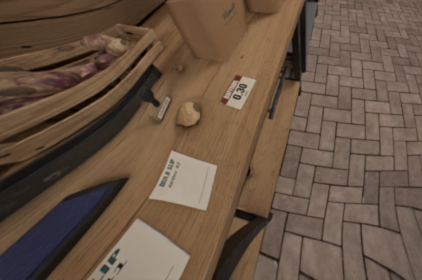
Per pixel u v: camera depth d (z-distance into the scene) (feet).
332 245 1.901
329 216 2.200
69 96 0.778
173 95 1.057
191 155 0.764
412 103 3.735
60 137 0.788
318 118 3.687
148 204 0.581
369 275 1.742
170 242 0.504
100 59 1.116
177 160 0.726
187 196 0.600
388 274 1.751
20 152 0.732
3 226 0.615
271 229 2.071
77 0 1.228
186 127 0.889
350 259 1.811
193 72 1.216
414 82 4.182
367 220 2.084
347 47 5.314
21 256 0.531
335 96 4.098
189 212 0.560
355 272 1.753
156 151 0.750
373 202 2.284
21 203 0.637
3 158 0.713
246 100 1.038
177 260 0.479
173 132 0.854
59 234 0.542
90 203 0.578
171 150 0.768
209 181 0.668
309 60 4.981
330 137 3.352
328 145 3.230
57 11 1.165
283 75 1.541
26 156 0.744
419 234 1.945
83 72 1.036
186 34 1.142
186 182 0.647
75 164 0.698
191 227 0.527
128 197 0.602
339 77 4.492
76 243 0.544
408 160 2.751
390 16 6.591
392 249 1.860
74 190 0.646
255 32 1.544
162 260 0.484
